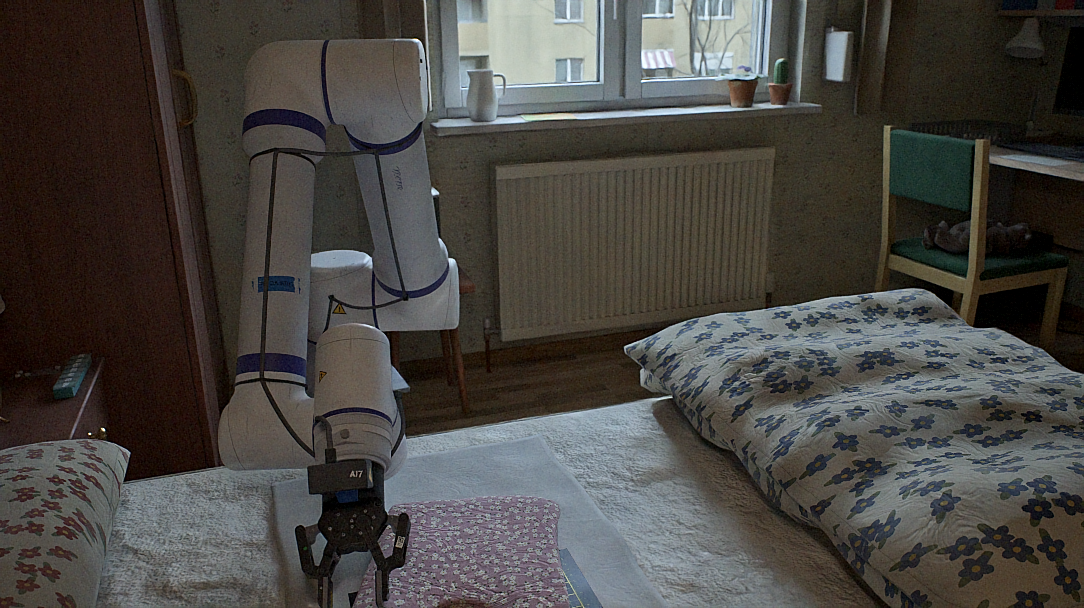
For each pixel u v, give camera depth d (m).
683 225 3.185
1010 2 3.353
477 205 3.038
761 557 1.189
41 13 1.686
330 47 1.362
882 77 3.220
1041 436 1.153
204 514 1.317
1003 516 0.948
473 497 1.300
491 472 1.414
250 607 1.106
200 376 1.993
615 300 3.191
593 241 3.088
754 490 1.359
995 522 0.945
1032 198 3.525
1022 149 3.100
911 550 0.968
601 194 3.046
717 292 3.311
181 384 1.984
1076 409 1.217
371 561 1.143
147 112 1.795
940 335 1.493
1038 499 0.962
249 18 2.638
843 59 3.168
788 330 1.566
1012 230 2.853
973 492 0.985
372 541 1.019
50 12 1.690
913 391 1.277
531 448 1.488
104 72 1.749
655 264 3.192
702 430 1.416
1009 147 3.155
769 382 1.333
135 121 1.793
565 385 3.045
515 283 3.042
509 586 1.087
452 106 2.981
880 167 3.515
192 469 2.051
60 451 1.193
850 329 1.566
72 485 1.110
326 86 1.351
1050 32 3.543
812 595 1.110
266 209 1.296
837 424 1.183
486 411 2.856
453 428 2.743
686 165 3.110
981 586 0.901
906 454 1.128
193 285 2.074
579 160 2.982
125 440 1.982
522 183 2.940
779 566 1.168
